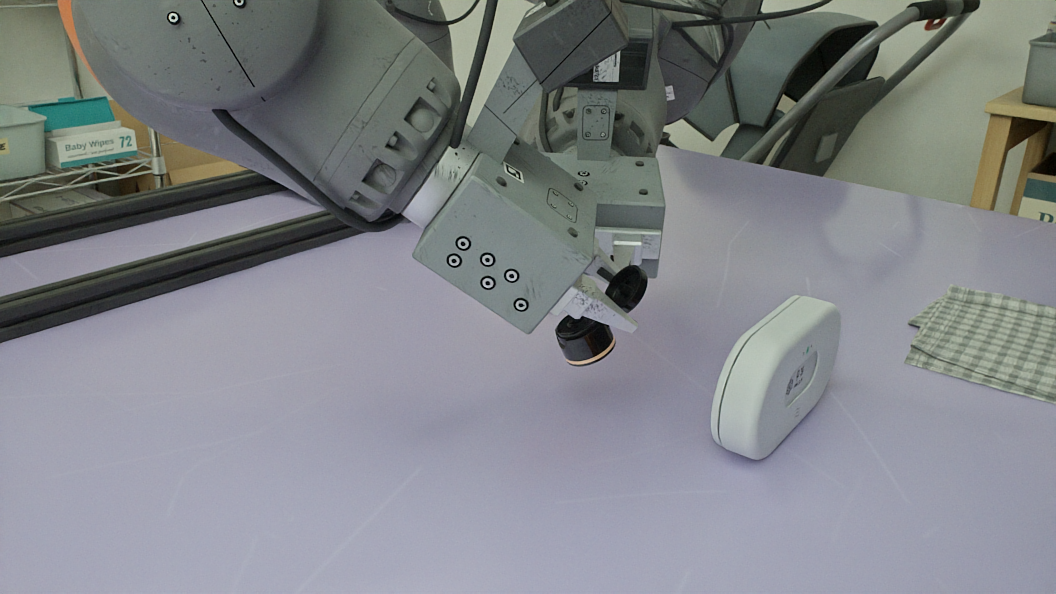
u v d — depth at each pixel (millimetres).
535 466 618
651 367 762
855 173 2084
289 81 404
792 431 673
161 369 728
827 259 1030
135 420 655
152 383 707
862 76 1887
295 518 555
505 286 462
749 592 508
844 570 528
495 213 444
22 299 773
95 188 2465
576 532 552
